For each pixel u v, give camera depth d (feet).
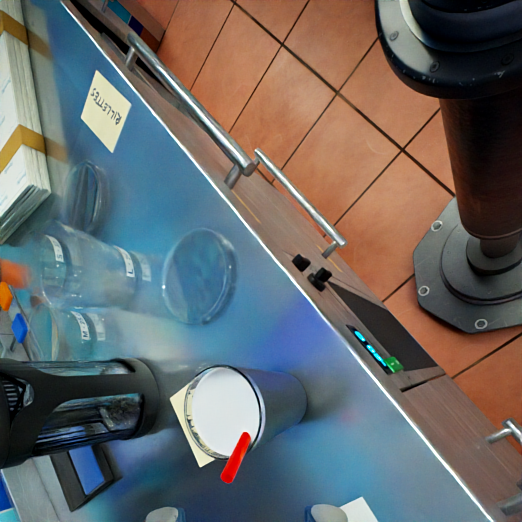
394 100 3.220
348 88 3.444
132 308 1.449
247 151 4.202
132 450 1.563
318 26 3.545
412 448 0.861
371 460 0.925
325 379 0.976
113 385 1.246
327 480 1.008
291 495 1.087
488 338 3.006
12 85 1.613
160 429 1.430
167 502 1.456
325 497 1.018
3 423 0.956
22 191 1.672
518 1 0.598
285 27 3.750
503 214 1.538
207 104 4.470
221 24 4.214
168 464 1.425
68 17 1.481
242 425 0.813
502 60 0.671
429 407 1.456
